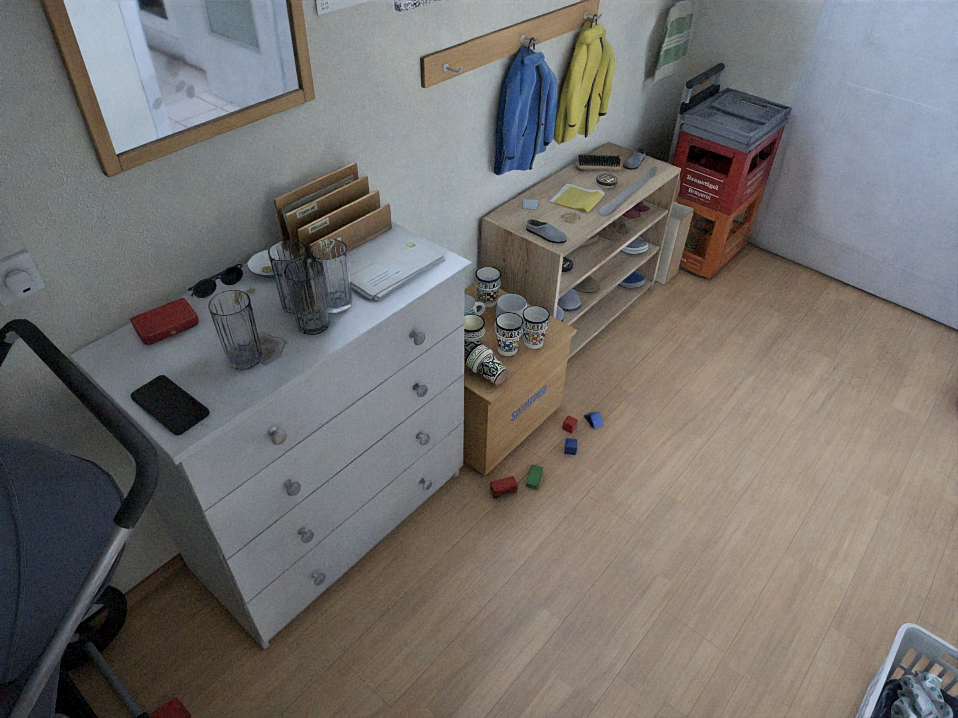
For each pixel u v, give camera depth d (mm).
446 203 2126
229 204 1512
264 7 1342
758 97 2837
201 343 1390
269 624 1692
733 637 1820
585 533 2055
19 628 948
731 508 2131
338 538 1760
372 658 1761
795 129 2833
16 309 1249
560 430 2359
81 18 1098
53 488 1033
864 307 2911
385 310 1481
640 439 2335
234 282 1538
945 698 1573
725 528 2076
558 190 2431
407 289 1538
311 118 1576
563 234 2171
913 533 2069
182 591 1884
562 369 2273
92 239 1303
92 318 1380
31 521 968
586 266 2394
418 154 1920
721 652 1789
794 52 2701
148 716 1503
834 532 2070
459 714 1663
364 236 1660
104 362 1343
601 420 2374
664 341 2717
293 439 1427
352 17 1531
